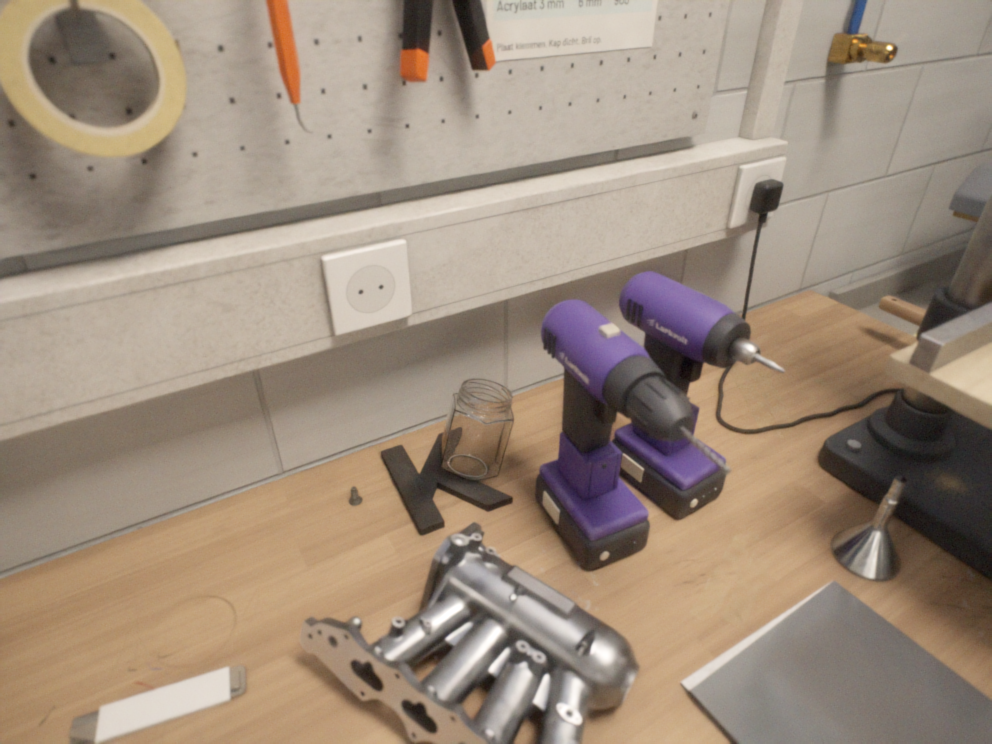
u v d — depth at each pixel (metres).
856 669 0.542
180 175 0.525
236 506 0.711
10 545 0.626
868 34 0.910
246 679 0.544
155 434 0.648
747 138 0.862
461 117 0.628
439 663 0.506
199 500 0.712
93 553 0.657
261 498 0.721
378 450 0.789
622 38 0.678
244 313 0.579
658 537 0.674
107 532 0.673
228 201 0.554
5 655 0.563
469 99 0.623
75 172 0.488
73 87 0.462
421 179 0.638
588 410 0.596
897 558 0.633
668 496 0.688
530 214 0.691
